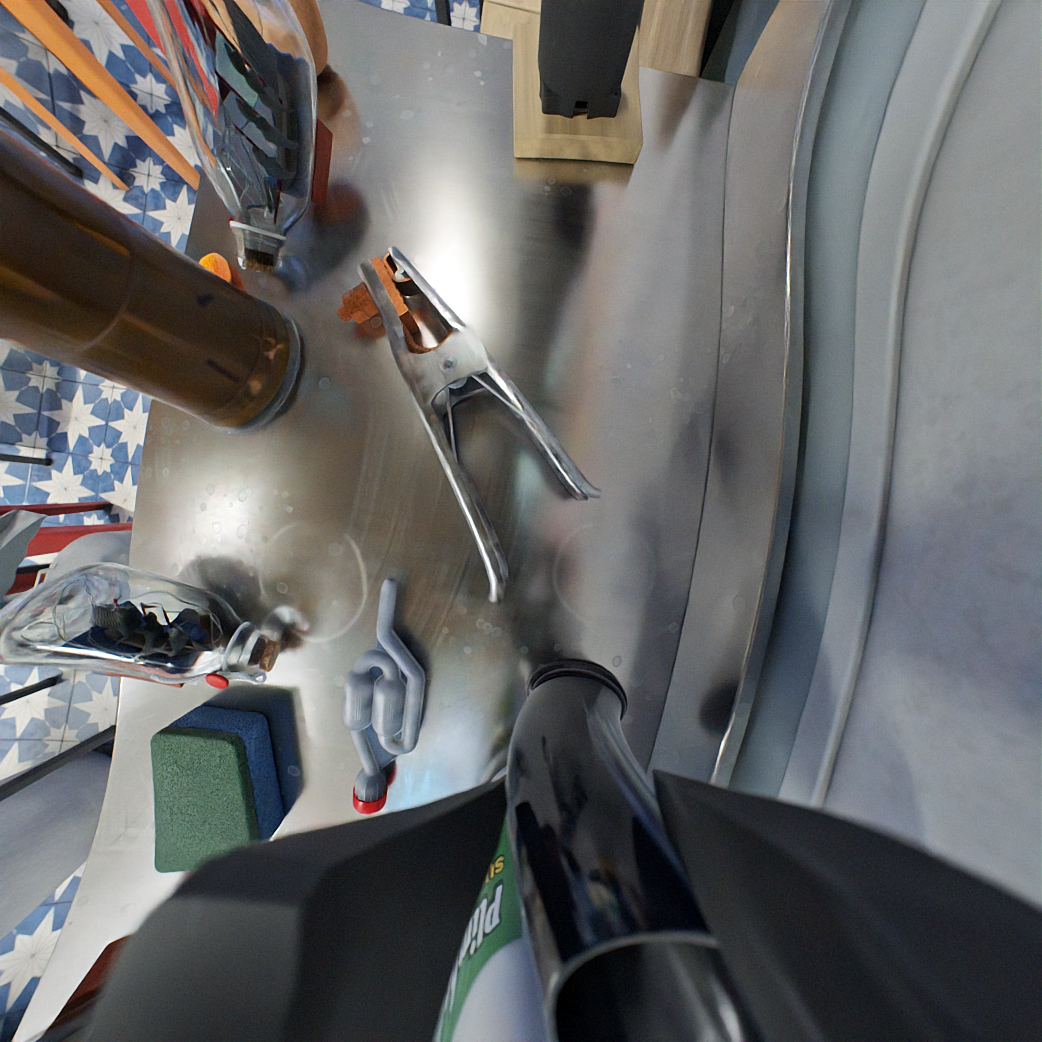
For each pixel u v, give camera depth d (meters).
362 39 0.188
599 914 0.058
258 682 0.162
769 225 0.148
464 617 0.193
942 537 0.084
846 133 0.129
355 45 0.188
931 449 0.089
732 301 0.182
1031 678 0.068
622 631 0.195
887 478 0.100
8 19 1.000
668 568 0.196
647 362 0.194
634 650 0.196
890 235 0.104
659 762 0.184
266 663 0.168
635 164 0.193
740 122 0.181
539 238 0.192
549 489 0.194
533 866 0.073
